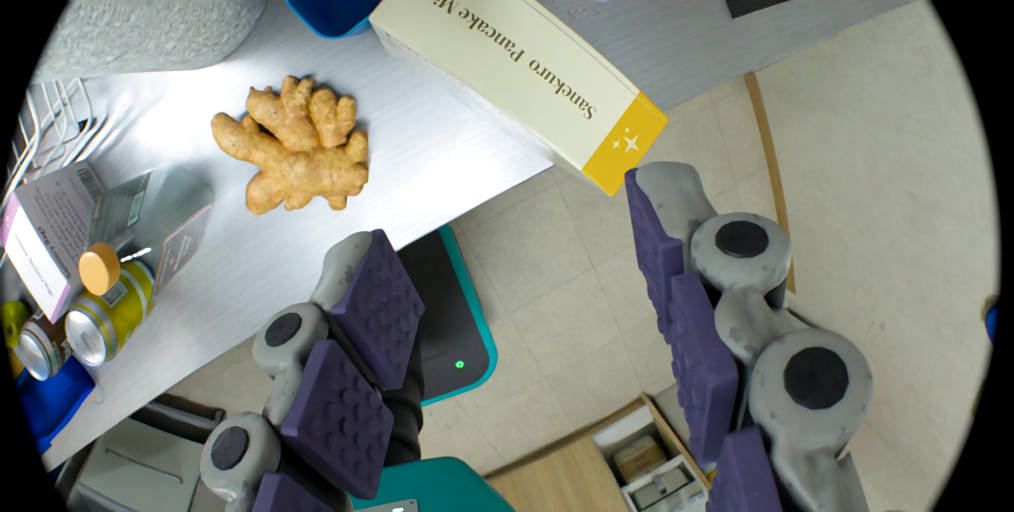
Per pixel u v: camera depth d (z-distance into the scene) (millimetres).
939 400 831
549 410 1633
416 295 98
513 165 408
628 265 1472
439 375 1194
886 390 1148
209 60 293
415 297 98
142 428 1069
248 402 1380
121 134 310
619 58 389
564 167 265
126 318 298
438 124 381
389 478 529
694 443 55
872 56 720
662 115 207
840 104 935
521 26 180
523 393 1577
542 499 1453
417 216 407
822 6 400
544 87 192
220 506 1237
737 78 1306
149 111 312
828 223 1242
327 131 339
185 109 322
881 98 764
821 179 1184
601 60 192
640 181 74
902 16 550
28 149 257
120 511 758
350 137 369
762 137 1396
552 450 1693
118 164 319
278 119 321
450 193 406
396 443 687
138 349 389
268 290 402
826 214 1234
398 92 364
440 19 173
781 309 53
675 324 59
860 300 1198
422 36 174
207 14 217
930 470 880
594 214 1382
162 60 217
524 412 1612
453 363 1188
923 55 549
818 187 1218
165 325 388
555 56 188
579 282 1457
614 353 1595
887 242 966
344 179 345
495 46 182
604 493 1363
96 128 297
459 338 1164
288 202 351
